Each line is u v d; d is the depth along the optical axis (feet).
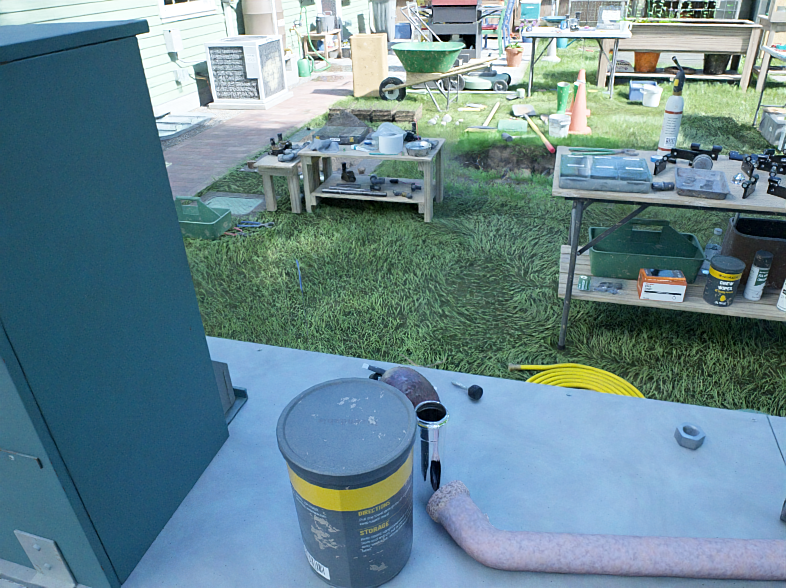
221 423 2.420
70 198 1.526
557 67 27.736
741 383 7.556
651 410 2.549
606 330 8.629
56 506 1.669
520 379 7.812
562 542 1.851
